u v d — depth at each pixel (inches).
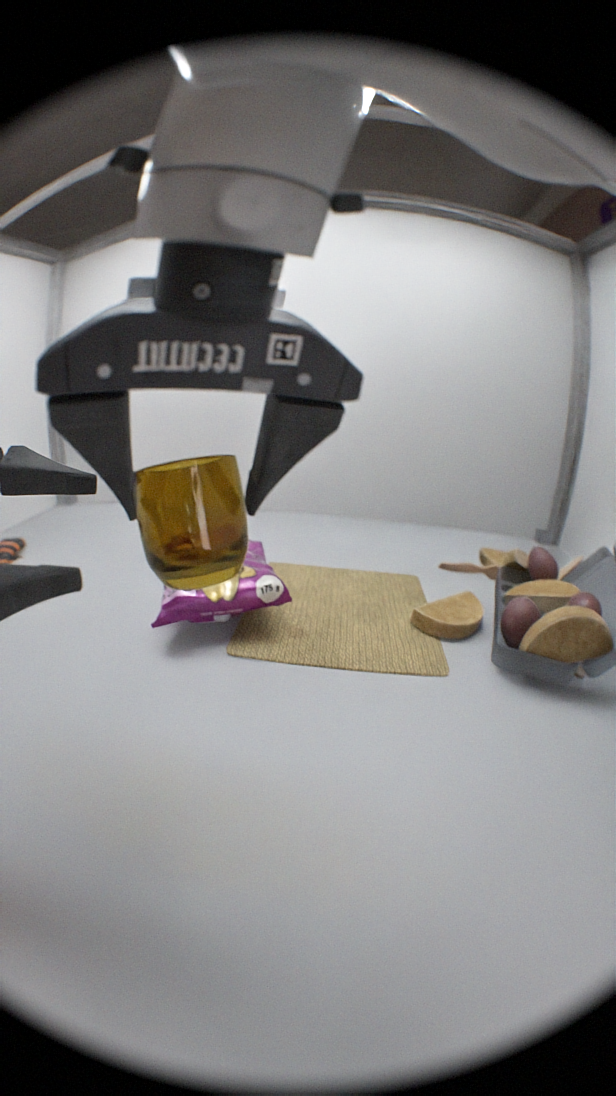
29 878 5.25
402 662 16.30
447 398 30.76
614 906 3.67
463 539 33.30
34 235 57.92
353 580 24.02
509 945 4.19
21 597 5.80
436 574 25.69
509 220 18.70
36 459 8.19
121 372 4.55
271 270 3.91
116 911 5.39
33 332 28.58
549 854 6.65
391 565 26.87
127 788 9.48
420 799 9.72
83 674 14.26
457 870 7.07
